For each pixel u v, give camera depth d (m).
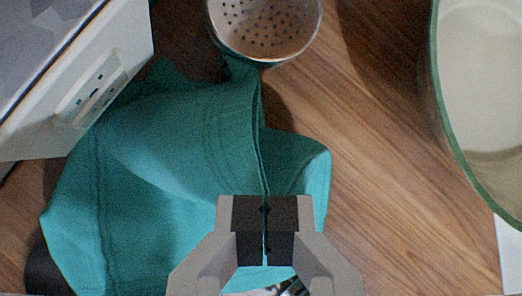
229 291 0.352
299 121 0.387
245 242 0.146
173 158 0.221
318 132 0.390
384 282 0.400
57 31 0.131
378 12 0.402
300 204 0.151
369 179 0.398
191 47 0.370
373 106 0.399
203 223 0.328
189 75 0.370
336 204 0.392
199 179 0.202
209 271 0.134
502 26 0.424
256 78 0.263
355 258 0.395
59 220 0.318
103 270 0.330
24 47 0.129
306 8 0.278
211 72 0.362
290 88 0.385
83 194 0.326
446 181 0.413
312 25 0.279
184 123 0.229
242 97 0.233
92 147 0.331
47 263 0.333
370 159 0.398
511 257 0.427
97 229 0.326
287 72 0.385
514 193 0.366
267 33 0.273
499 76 0.422
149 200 0.337
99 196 0.331
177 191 0.251
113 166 0.339
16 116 0.125
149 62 0.363
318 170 0.334
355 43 0.397
